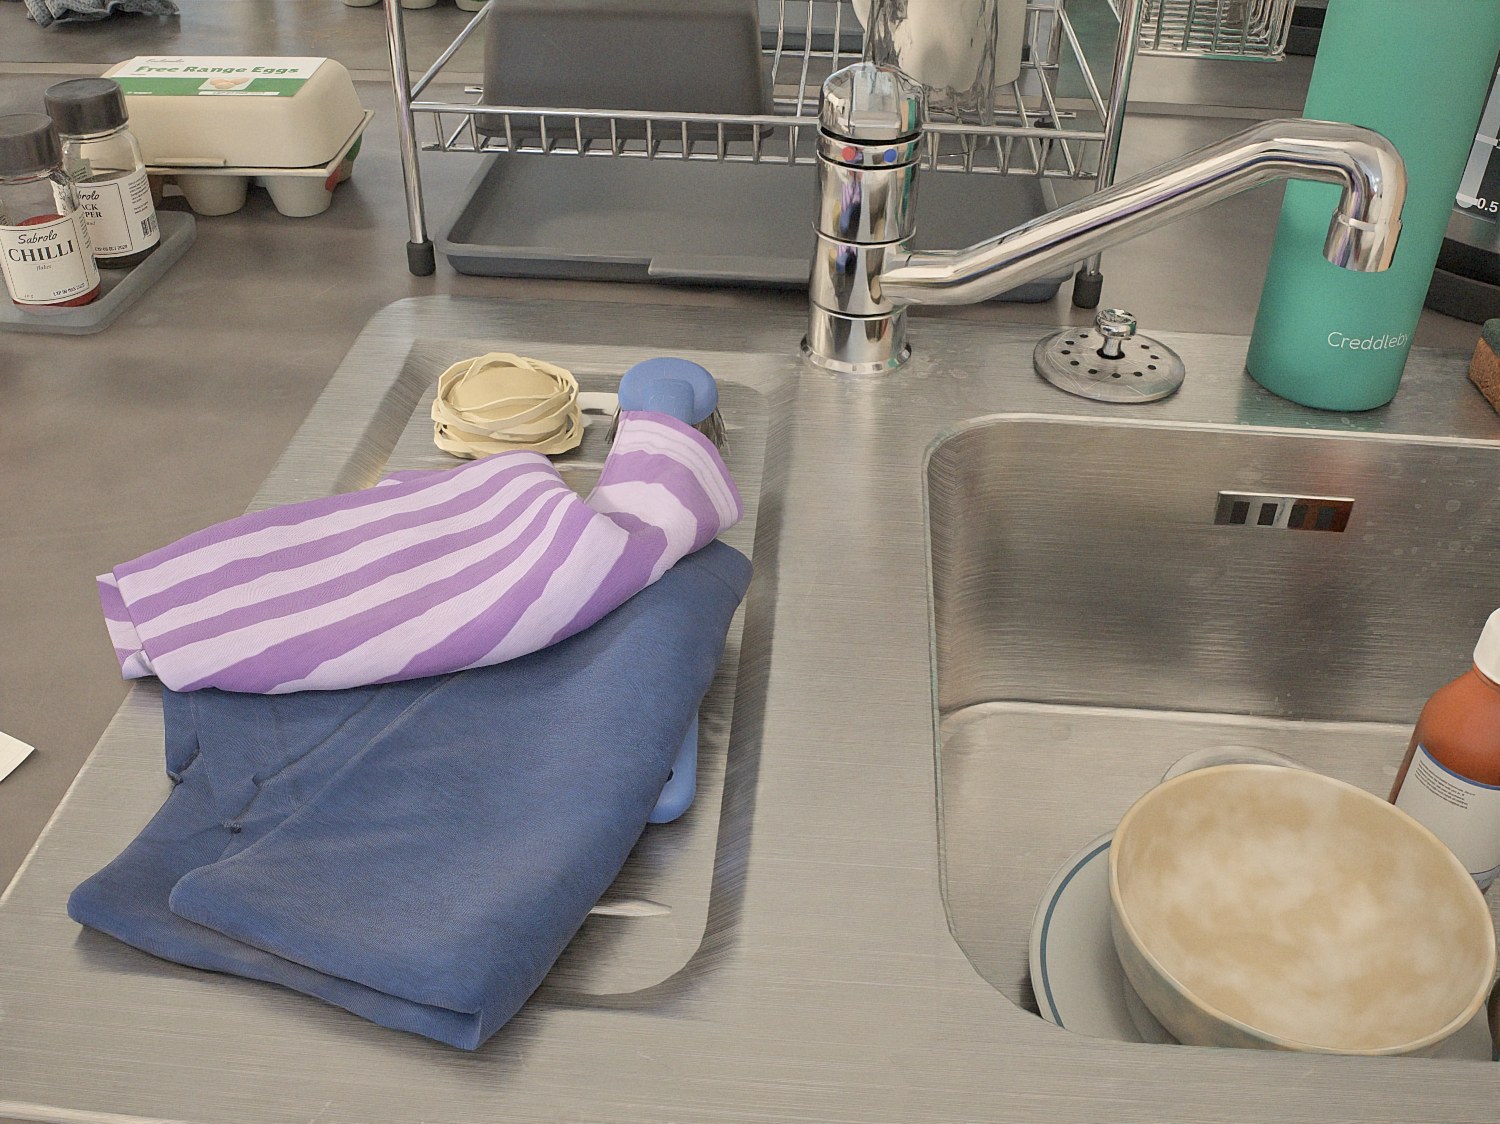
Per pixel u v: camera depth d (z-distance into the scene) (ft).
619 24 2.353
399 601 1.608
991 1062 1.209
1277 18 2.154
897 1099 1.178
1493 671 1.845
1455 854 1.965
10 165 2.149
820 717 1.561
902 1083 1.191
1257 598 2.243
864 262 2.079
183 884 1.285
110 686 1.587
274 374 2.180
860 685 1.606
